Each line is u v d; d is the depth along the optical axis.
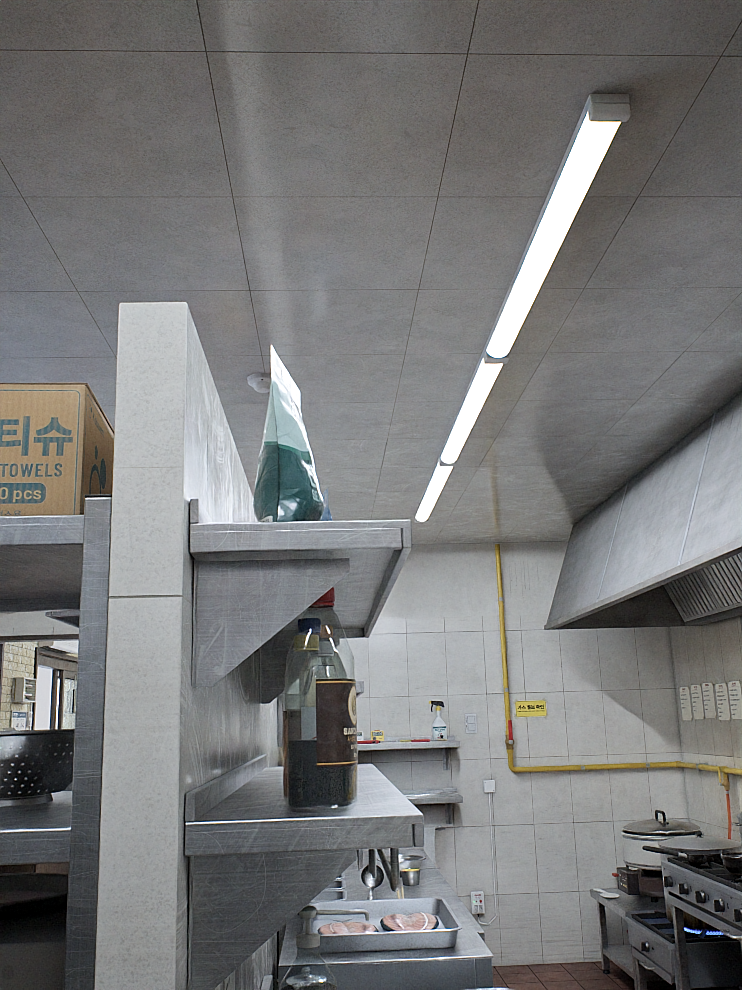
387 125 1.789
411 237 2.209
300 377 3.083
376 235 2.194
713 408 3.535
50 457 1.177
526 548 6.151
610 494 4.877
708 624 5.438
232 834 0.996
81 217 2.077
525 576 6.106
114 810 0.958
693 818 5.717
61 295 2.447
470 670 5.945
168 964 0.927
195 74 1.632
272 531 1.076
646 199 2.077
